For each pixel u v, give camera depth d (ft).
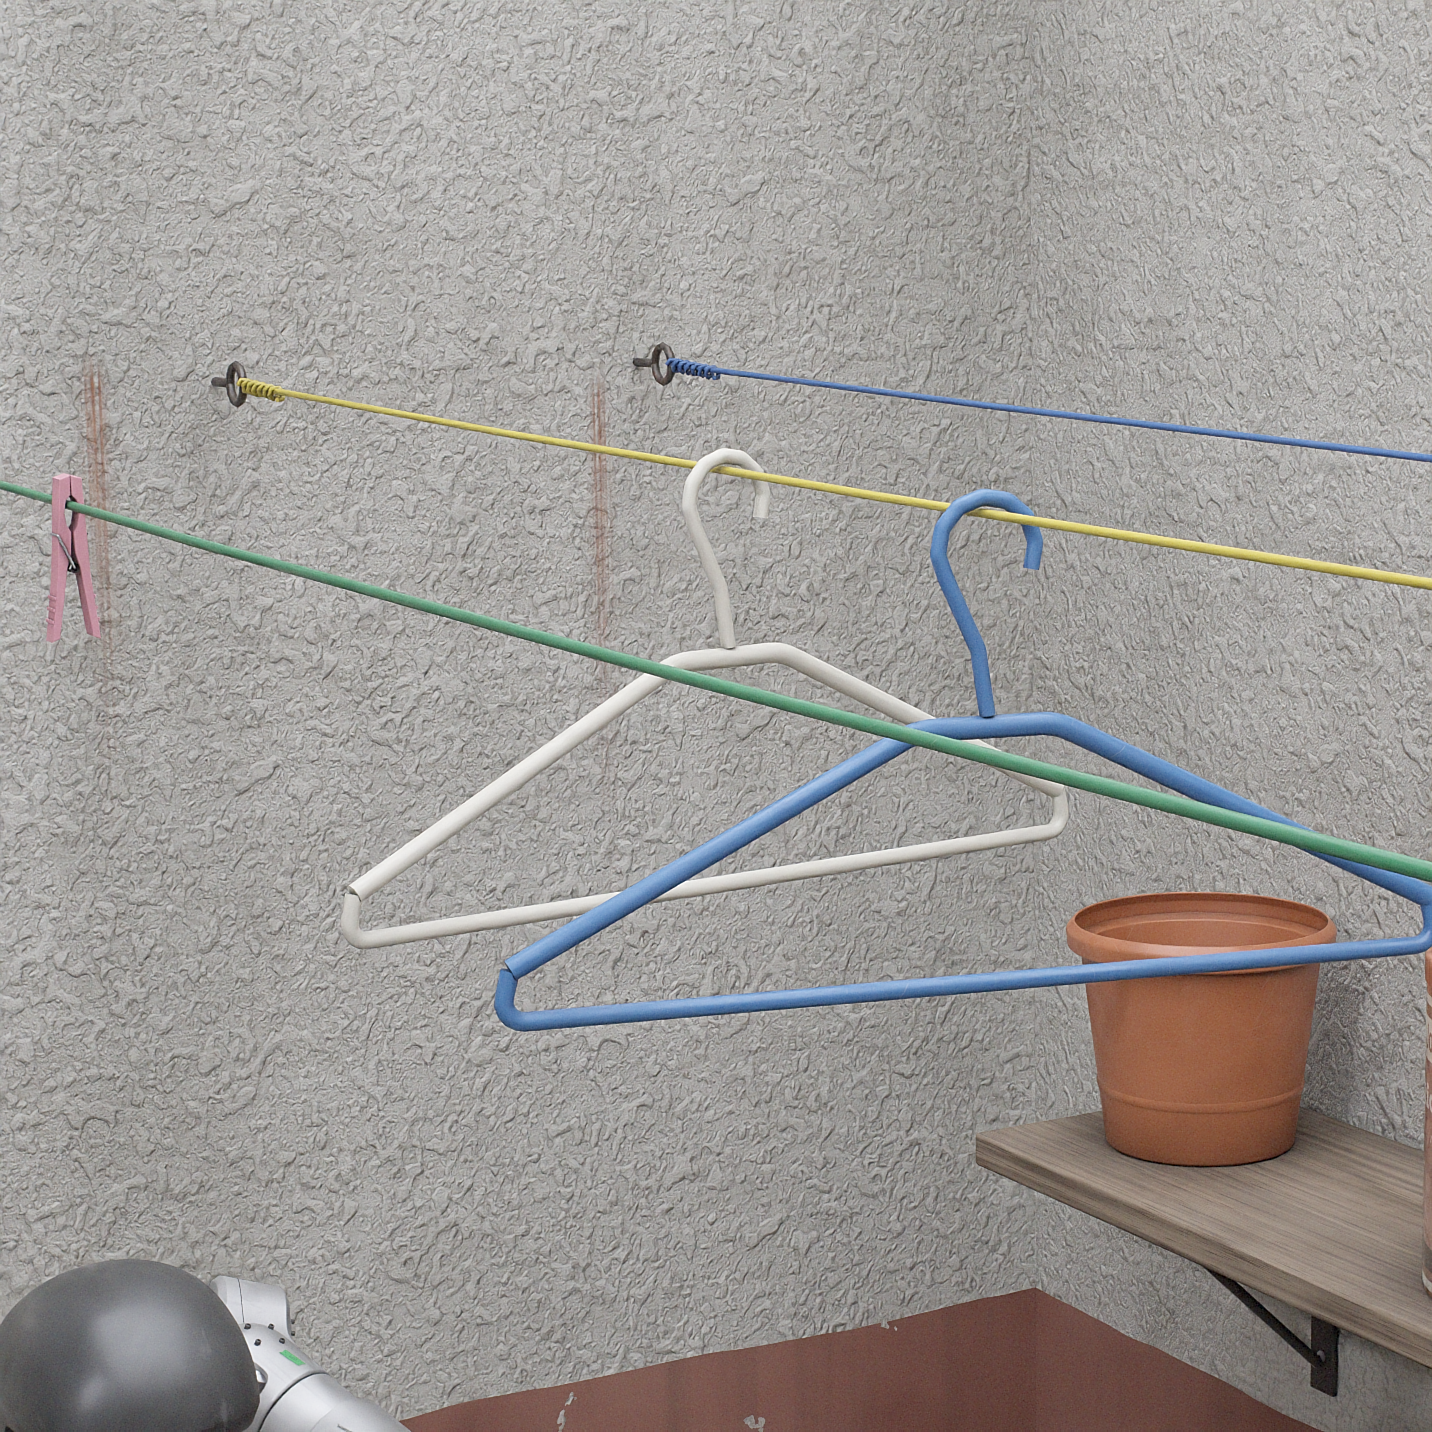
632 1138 7.665
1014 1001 8.127
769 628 7.667
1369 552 6.880
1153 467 7.522
